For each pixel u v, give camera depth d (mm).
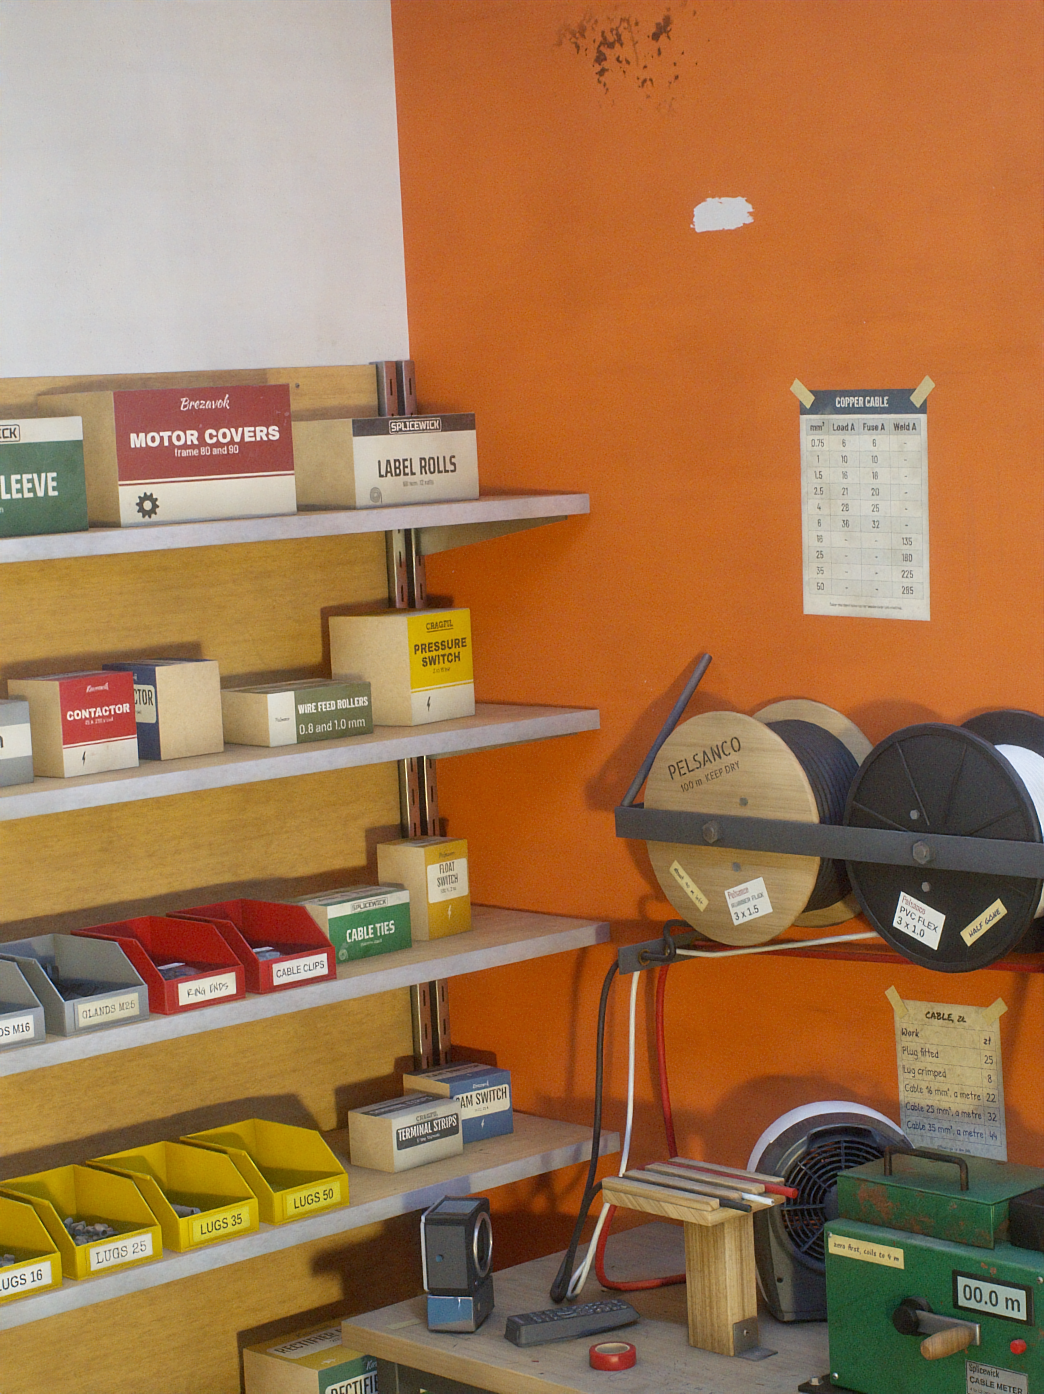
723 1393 3483
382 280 4400
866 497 3833
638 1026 4237
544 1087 4392
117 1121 4107
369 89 4370
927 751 3565
